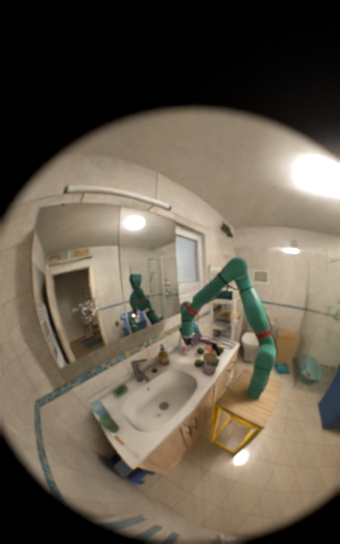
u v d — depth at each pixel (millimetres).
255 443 828
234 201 981
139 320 590
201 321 1465
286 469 419
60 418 313
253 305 477
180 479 543
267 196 723
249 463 632
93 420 516
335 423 502
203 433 1041
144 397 728
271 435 860
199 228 1089
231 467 633
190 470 640
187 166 439
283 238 1484
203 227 1138
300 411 1002
